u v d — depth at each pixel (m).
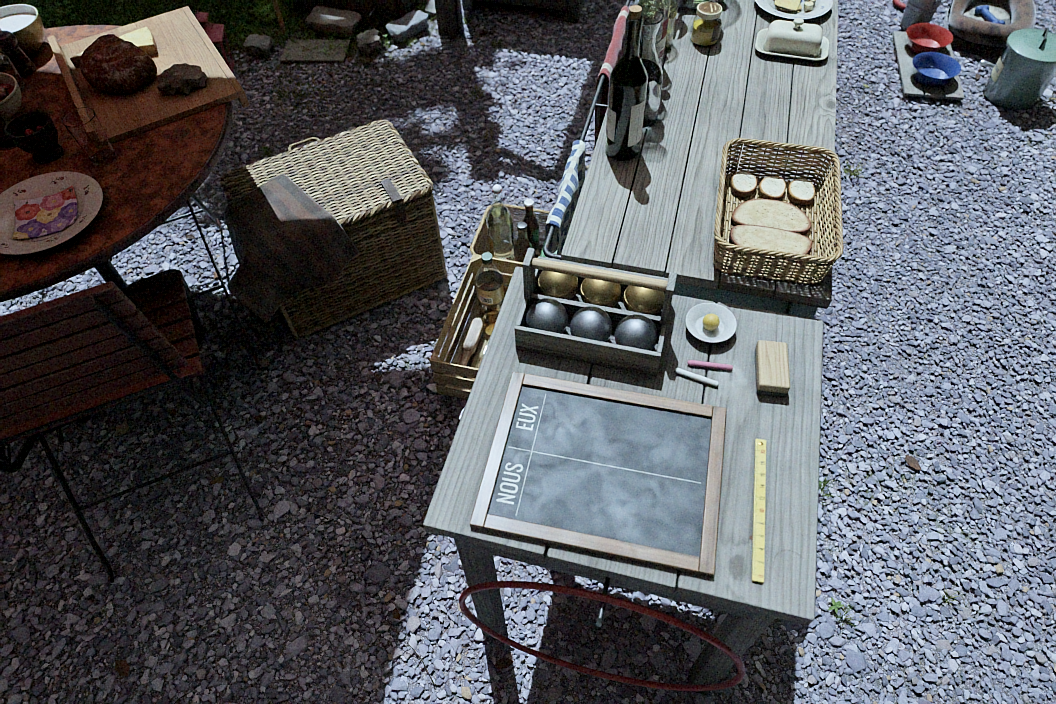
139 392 1.490
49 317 1.190
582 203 1.459
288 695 1.642
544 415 1.186
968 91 2.864
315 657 1.690
